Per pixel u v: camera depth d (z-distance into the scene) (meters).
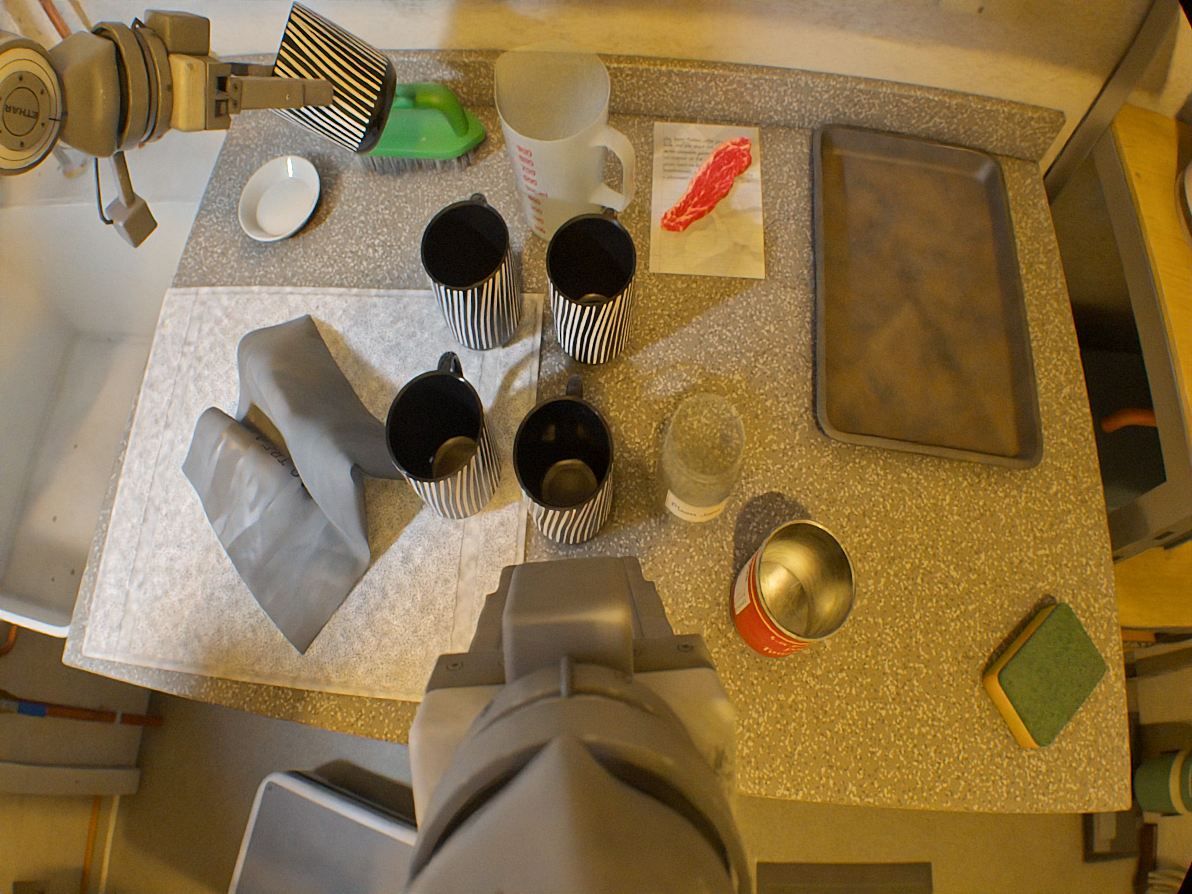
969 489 0.562
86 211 0.802
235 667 0.540
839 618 0.432
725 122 0.714
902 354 0.607
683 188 0.685
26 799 1.117
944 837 1.240
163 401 0.630
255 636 0.548
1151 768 1.063
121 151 0.378
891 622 0.529
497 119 0.731
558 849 0.080
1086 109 0.624
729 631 0.534
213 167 0.790
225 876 1.280
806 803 1.283
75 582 0.939
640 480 0.581
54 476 1.002
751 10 0.613
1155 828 1.142
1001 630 0.521
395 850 1.093
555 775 0.089
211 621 0.554
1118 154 0.572
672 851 0.092
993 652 0.515
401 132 0.685
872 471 0.573
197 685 0.539
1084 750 0.483
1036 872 1.199
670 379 0.613
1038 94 0.625
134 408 0.634
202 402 0.627
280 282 0.673
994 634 0.520
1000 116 0.641
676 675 0.156
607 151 0.707
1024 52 0.589
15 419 0.971
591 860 0.078
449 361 0.523
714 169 0.678
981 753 0.490
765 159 0.694
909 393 0.594
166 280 0.924
